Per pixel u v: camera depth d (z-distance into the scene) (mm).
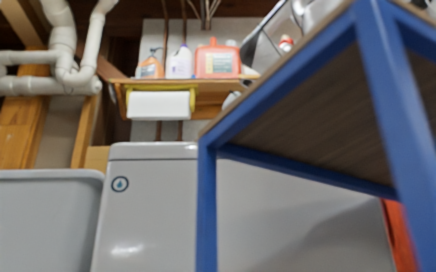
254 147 688
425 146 300
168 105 1733
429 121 619
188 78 1819
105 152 1952
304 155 722
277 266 830
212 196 594
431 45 423
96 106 2114
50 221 961
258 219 879
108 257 832
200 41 2226
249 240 855
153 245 846
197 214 588
